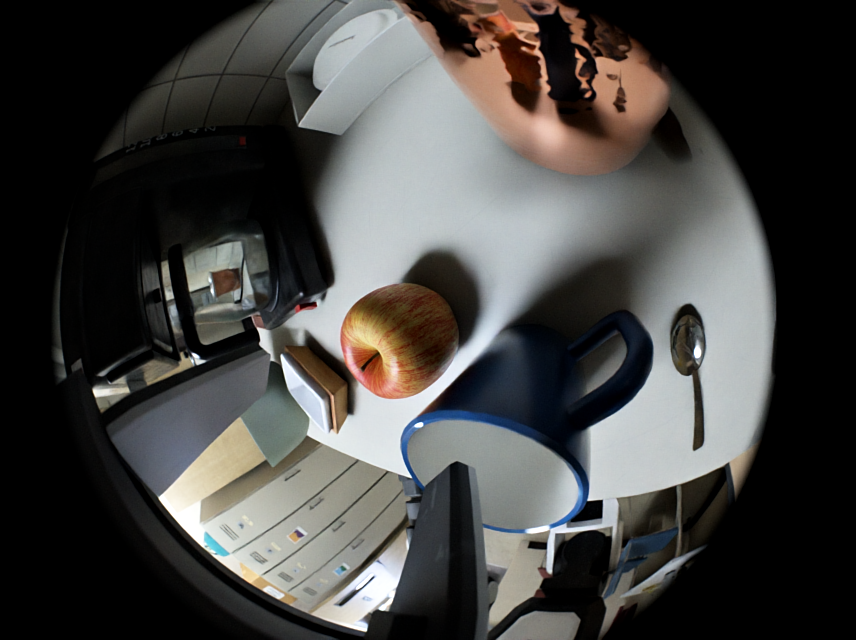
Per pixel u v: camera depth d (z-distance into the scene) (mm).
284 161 194
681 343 66
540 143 60
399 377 118
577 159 59
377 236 178
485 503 91
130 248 66
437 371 129
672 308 69
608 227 83
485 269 137
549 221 103
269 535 843
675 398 73
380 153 146
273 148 181
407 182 144
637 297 84
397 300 124
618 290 91
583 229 93
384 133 137
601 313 101
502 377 75
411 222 155
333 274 230
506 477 103
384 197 160
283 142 191
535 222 108
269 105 170
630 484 101
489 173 111
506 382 72
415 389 126
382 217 168
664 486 74
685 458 61
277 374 369
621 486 107
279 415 329
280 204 191
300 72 115
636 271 80
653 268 72
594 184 78
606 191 75
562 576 169
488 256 133
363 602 1166
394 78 104
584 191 84
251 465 1159
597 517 243
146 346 84
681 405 69
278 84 138
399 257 173
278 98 166
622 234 79
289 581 714
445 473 62
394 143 136
